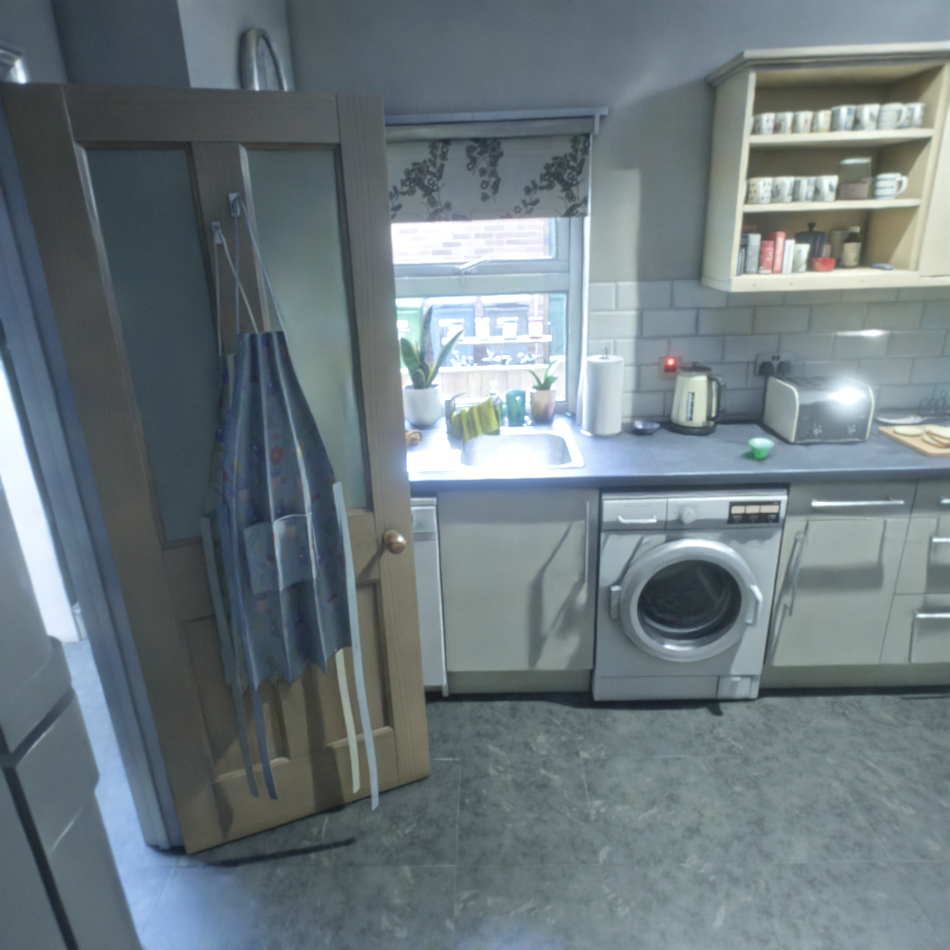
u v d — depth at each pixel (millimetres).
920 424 2534
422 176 2381
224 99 1373
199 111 1363
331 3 2228
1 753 387
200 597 1683
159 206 1403
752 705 2424
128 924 506
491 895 1766
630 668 2396
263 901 1772
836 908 1698
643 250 2479
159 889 1815
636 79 2287
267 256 1511
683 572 2716
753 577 2217
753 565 2243
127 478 1531
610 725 2354
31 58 1361
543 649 2390
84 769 456
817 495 2163
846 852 1847
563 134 2328
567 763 2194
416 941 1658
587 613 2334
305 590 1642
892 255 2268
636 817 1983
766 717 2363
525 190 2389
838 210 2399
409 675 1999
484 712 2441
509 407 2743
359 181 1519
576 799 2054
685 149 2359
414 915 1722
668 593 2754
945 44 1921
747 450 2317
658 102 2309
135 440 1512
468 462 2628
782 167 2354
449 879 1814
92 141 1318
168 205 1409
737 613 2261
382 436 1731
